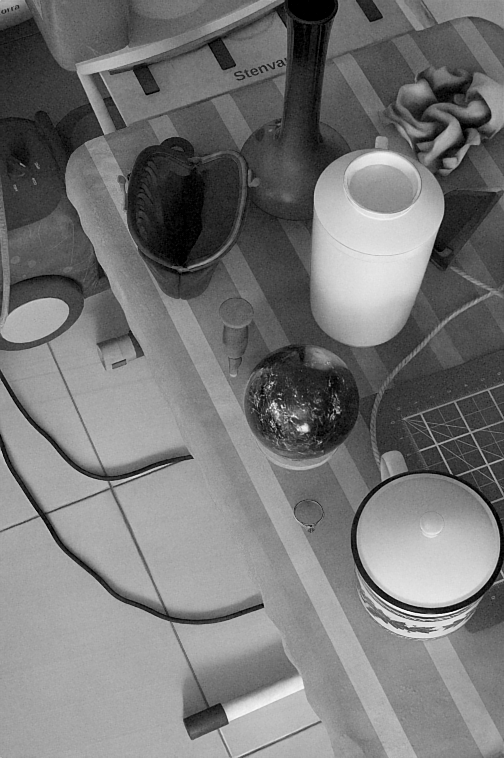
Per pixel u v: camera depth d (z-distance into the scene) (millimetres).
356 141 1053
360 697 847
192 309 977
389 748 832
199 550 1852
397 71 1088
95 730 1732
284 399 863
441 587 781
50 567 1834
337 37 1119
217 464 920
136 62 1087
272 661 1781
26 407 1947
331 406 866
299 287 989
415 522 789
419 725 840
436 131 1045
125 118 1073
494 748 834
